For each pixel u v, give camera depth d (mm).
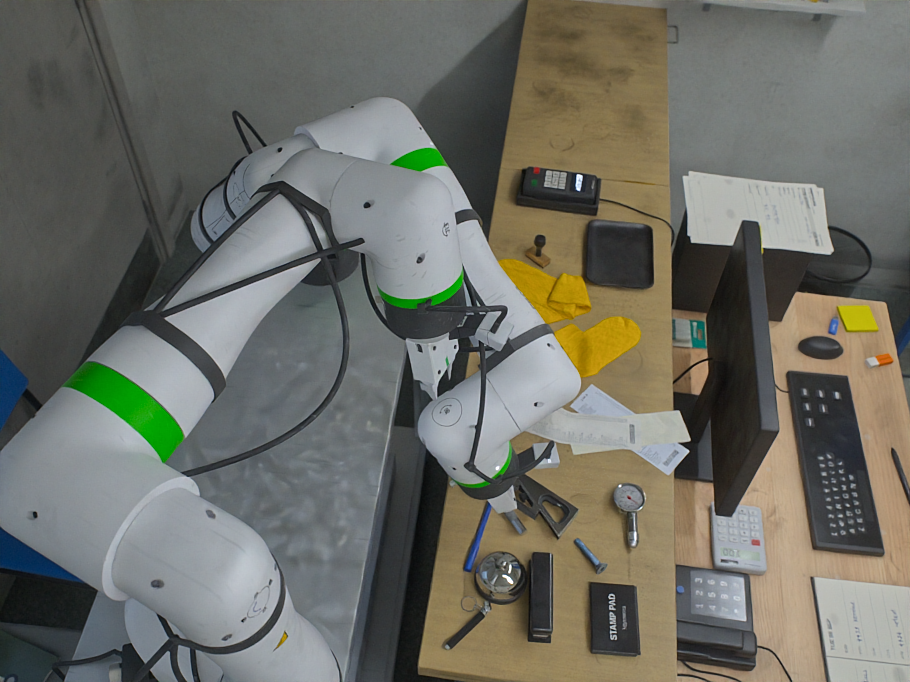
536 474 1554
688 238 1970
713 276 2049
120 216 2839
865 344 2098
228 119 3031
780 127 2745
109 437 823
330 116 1283
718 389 1748
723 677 1611
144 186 2974
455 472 1253
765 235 1900
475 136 2938
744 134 2783
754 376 1525
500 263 1863
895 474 1880
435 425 1199
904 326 2820
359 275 1837
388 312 1056
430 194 946
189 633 779
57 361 2560
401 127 1284
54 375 2552
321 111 2949
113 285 2849
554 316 1775
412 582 2486
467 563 1436
